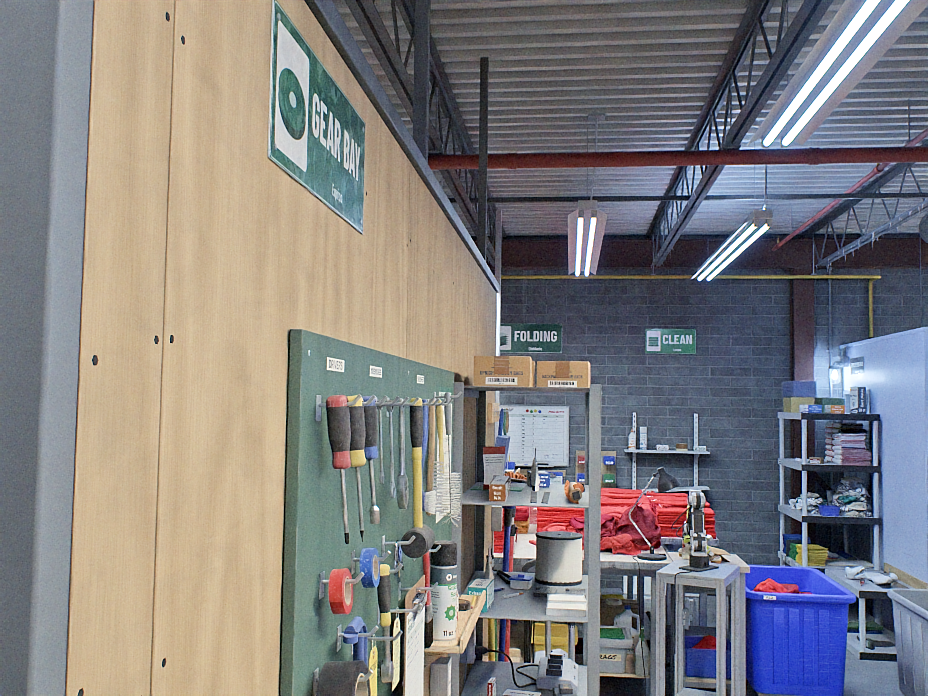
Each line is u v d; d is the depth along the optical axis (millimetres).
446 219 2667
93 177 697
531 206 7920
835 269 8883
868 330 8811
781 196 5730
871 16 2604
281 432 1157
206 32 909
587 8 3954
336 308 1424
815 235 8928
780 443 8517
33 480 632
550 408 9114
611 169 6639
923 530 6737
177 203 846
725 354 8958
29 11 654
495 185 7196
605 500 6880
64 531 661
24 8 654
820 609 5331
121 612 747
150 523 797
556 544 3241
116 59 730
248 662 1045
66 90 659
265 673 1104
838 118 5330
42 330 638
